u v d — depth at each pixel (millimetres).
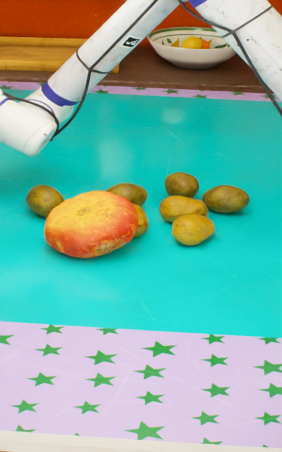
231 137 3129
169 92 3497
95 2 4052
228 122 3246
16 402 1886
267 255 2439
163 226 2566
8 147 3013
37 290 2263
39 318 2157
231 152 3019
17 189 2746
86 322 2147
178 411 1874
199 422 1844
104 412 1865
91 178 2823
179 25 4077
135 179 2825
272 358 2040
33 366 1995
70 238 2353
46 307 2198
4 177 2815
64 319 2156
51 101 2657
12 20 4094
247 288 2293
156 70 3834
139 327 2135
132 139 3093
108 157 2962
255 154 3010
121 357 2032
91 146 3035
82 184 2786
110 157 2962
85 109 3322
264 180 2840
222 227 2569
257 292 2278
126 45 2560
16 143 2574
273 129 3200
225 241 2500
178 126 3202
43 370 1984
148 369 1996
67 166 2895
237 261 2408
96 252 2366
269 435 1813
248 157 2988
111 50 2566
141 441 1795
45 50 4015
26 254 2414
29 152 2579
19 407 1872
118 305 2213
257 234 2538
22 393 1912
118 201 2400
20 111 2575
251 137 3133
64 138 3088
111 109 3328
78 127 3174
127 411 1870
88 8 4063
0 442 1832
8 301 2216
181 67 3872
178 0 2361
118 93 3475
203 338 2103
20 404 1880
